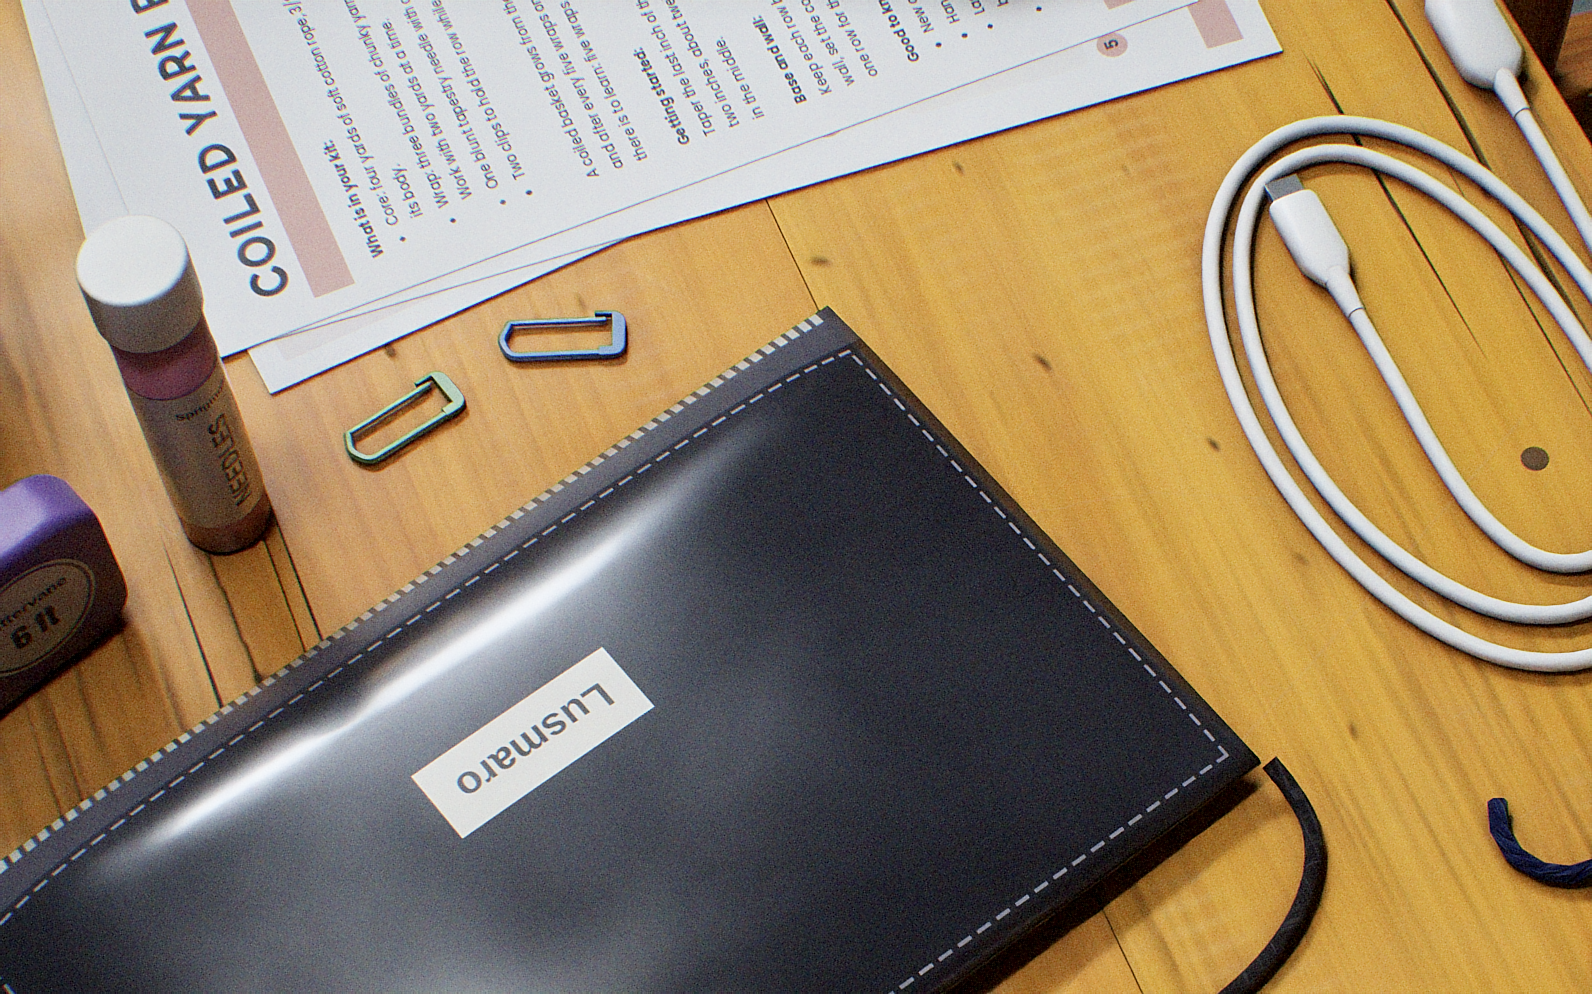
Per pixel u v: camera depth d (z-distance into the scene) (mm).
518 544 750
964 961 715
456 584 745
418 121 823
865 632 739
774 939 707
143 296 684
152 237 691
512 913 705
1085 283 805
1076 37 835
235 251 806
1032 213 813
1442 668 760
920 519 756
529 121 823
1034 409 789
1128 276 806
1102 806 729
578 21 837
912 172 819
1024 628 745
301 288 802
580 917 705
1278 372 794
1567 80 1190
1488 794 746
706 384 777
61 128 823
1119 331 799
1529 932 732
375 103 826
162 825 717
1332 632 764
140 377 709
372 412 788
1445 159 817
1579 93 1189
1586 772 748
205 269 804
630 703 726
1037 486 780
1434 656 761
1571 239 811
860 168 818
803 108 825
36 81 831
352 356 794
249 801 717
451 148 820
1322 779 747
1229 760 738
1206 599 767
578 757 720
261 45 834
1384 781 747
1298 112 827
